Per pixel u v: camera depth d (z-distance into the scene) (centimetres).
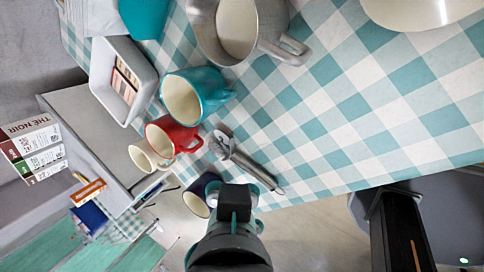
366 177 28.7
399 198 71.5
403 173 25.8
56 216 245.1
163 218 327.4
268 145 35.3
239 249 12.9
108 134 70.9
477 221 66.3
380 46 20.6
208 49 20.9
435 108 20.8
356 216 91.1
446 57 18.6
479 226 66.8
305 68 25.6
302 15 22.8
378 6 14.1
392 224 63.8
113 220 165.5
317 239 151.6
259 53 20.1
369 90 23.1
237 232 14.7
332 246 146.7
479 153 20.8
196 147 38.4
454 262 77.7
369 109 24.1
